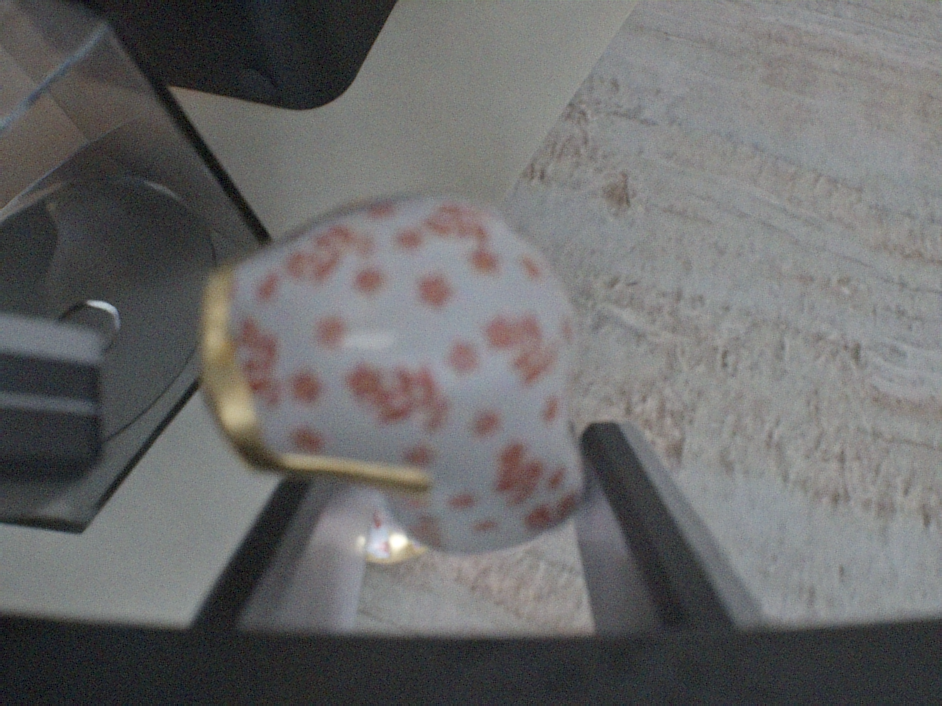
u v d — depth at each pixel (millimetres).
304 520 70
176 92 172
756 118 155
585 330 138
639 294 140
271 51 145
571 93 161
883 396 128
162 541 127
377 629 119
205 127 166
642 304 139
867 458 124
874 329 133
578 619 117
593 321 138
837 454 124
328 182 156
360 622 120
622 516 73
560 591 119
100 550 128
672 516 70
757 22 167
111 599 124
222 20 139
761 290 138
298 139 162
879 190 145
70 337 51
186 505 130
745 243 143
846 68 159
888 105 154
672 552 63
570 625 117
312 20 141
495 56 167
